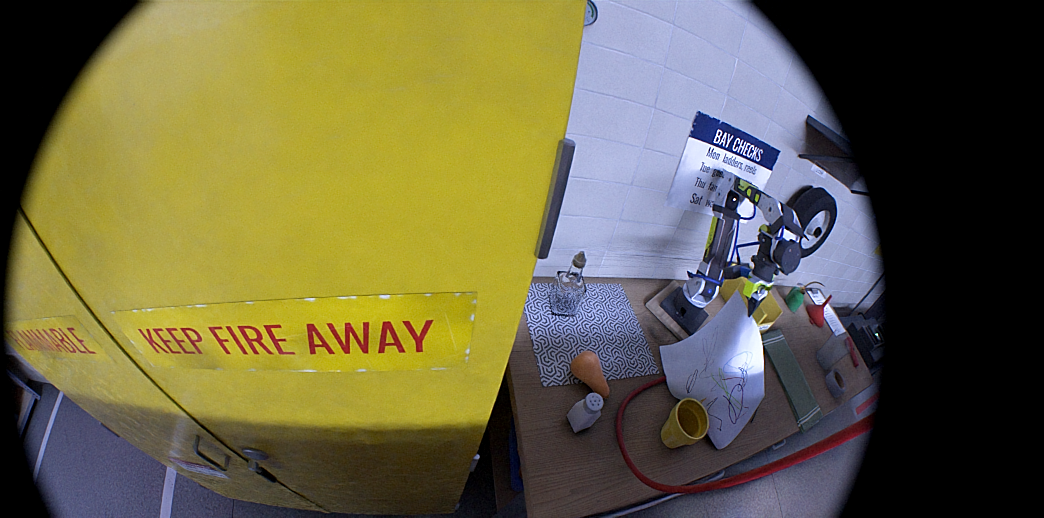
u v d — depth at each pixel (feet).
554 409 2.375
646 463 2.072
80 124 0.380
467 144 0.642
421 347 1.164
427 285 0.949
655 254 3.049
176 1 0.282
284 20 0.389
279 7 0.366
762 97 1.542
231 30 0.374
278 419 1.603
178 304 0.916
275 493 3.291
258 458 2.099
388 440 1.835
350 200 0.726
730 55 1.361
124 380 1.310
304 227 0.767
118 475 3.966
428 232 0.813
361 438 1.803
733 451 2.036
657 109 1.883
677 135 2.023
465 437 1.854
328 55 0.465
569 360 2.633
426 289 0.960
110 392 1.438
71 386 1.412
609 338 2.775
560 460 2.131
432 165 0.677
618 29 1.439
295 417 1.580
